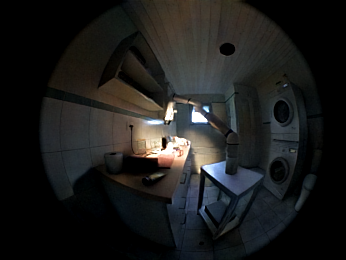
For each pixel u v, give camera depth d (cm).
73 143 18.1
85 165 23.6
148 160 40.1
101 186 28.5
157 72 98.2
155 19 33.8
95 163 31.3
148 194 22.3
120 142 56.8
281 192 38.1
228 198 90.6
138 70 56.3
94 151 32.2
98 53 20.9
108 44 24.0
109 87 35.6
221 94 254.1
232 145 52.4
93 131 32.7
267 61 64.6
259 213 38.0
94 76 26.7
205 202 92.5
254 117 170.1
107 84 32.0
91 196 19.4
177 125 274.5
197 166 190.6
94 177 27.5
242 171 52.1
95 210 16.0
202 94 264.3
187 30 55.7
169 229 21.6
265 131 150.9
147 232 23.7
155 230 22.7
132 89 45.3
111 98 46.3
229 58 98.0
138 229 24.8
